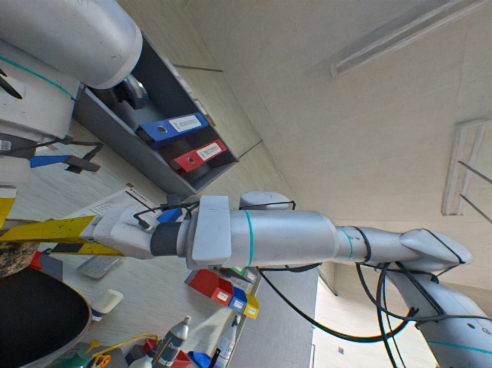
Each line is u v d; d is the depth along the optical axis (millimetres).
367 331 2335
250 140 1572
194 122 652
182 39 1095
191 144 958
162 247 171
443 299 276
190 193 681
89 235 139
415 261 321
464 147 1121
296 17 990
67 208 525
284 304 1371
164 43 967
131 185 683
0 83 132
